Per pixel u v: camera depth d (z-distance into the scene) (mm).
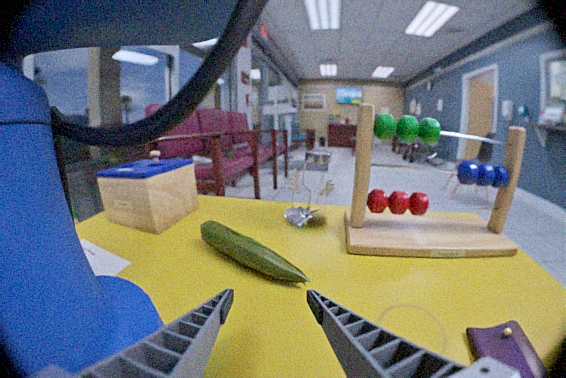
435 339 122
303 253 267
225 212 401
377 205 270
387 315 158
